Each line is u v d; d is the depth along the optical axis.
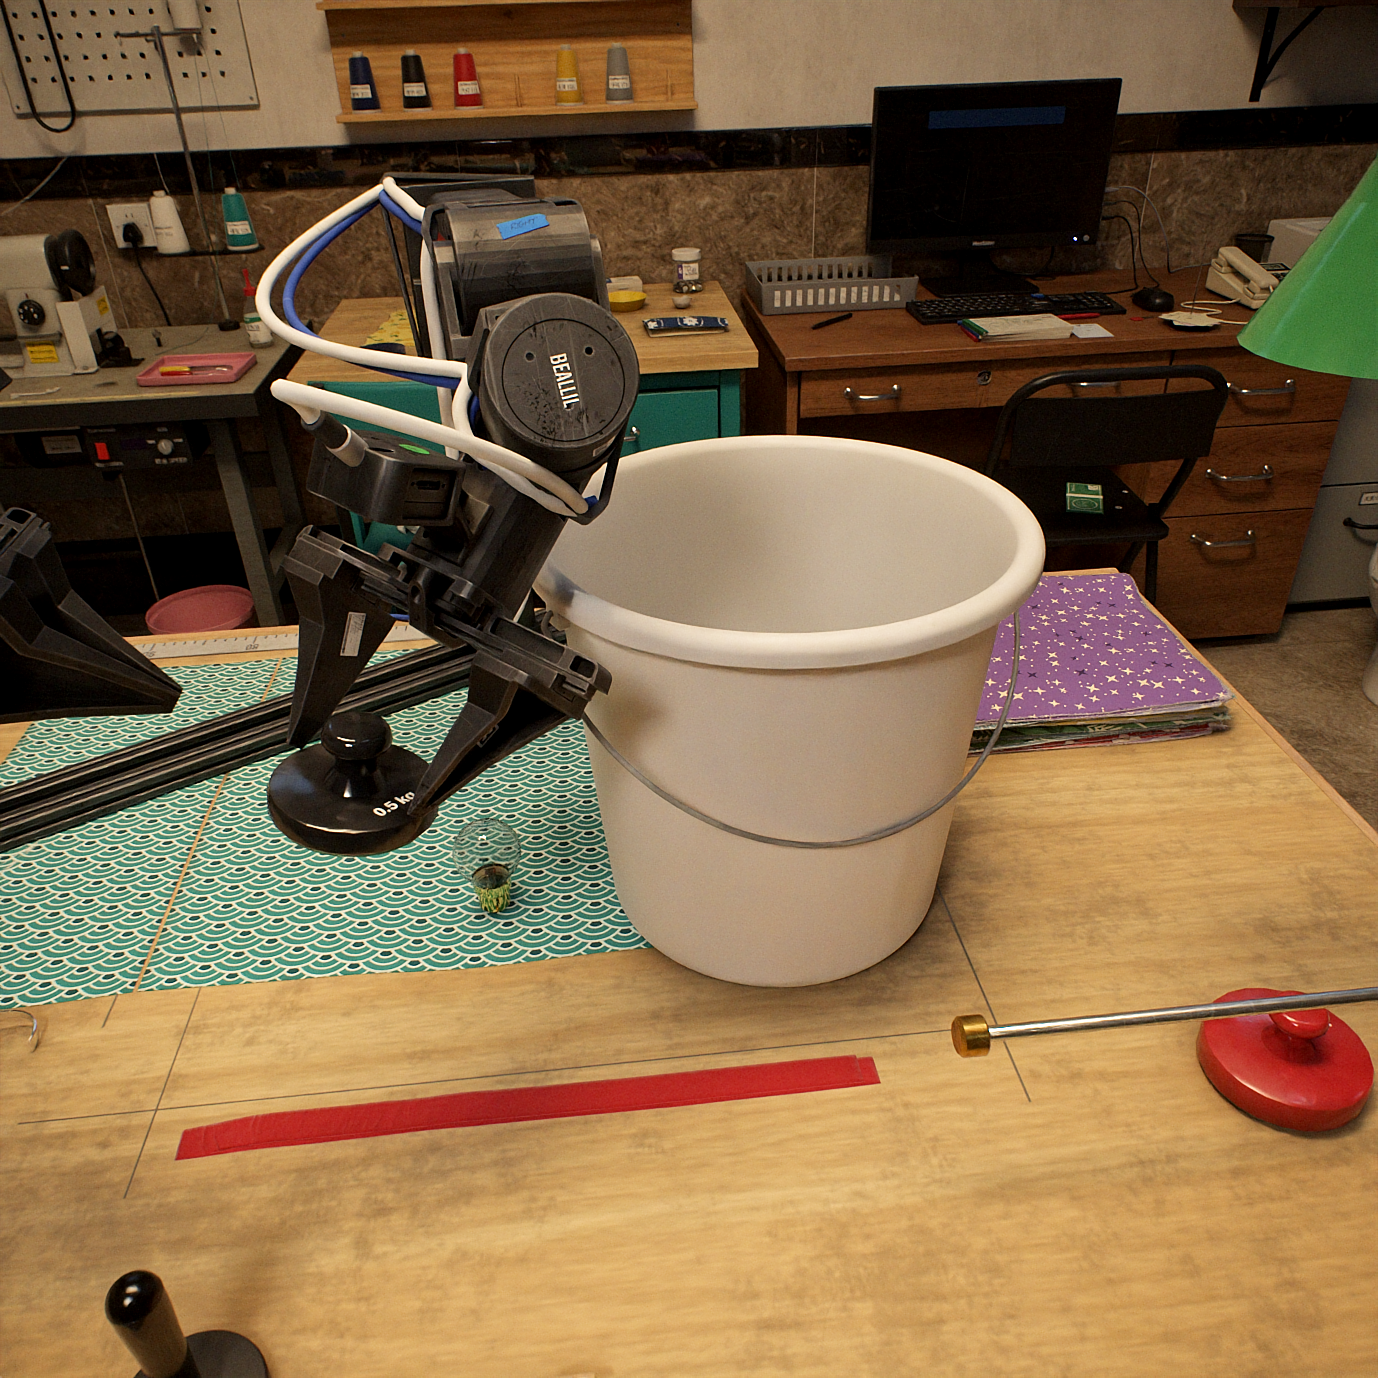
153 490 2.507
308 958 0.740
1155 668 0.953
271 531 2.851
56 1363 0.522
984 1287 0.541
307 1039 0.683
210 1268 0.560
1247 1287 0.537
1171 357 2.231
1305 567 2.671
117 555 2.843
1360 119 2.586
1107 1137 0.609
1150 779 0.883
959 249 2.525
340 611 0.515
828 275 2.660
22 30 2.247
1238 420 2.310
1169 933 0.739
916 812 0.639
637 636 0.542
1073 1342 0.518
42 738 0.976
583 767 0.917
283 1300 0.545
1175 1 2.444
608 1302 0.540
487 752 0.499
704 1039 0.674
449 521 0.448
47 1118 0.639
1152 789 0.872
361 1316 0.537
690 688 0.567
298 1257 0.563
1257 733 0.933
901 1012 0.688
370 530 2.232
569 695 0.485
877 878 0.654
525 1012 0.696
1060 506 2.228
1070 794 0.870
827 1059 0.657
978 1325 0.526
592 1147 0.613
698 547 0.783
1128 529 2.125
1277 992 0.665
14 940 0.762
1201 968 0.712
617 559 0.744
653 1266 0.554
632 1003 0.700
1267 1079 0.612
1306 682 2.496
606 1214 0.579
